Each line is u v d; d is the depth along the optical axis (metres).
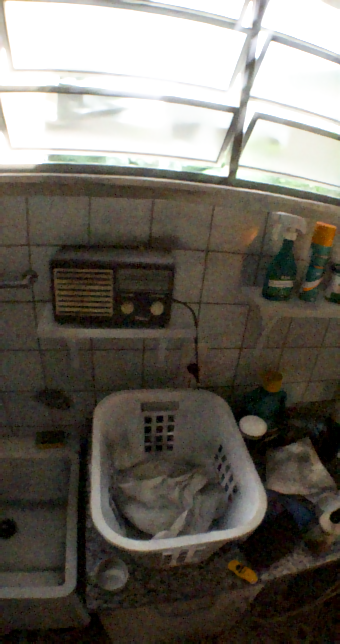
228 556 0.743
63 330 0.689
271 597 1.183
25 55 0.543
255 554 0.717
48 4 0.454
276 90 0.726
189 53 0.614
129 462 0.937
